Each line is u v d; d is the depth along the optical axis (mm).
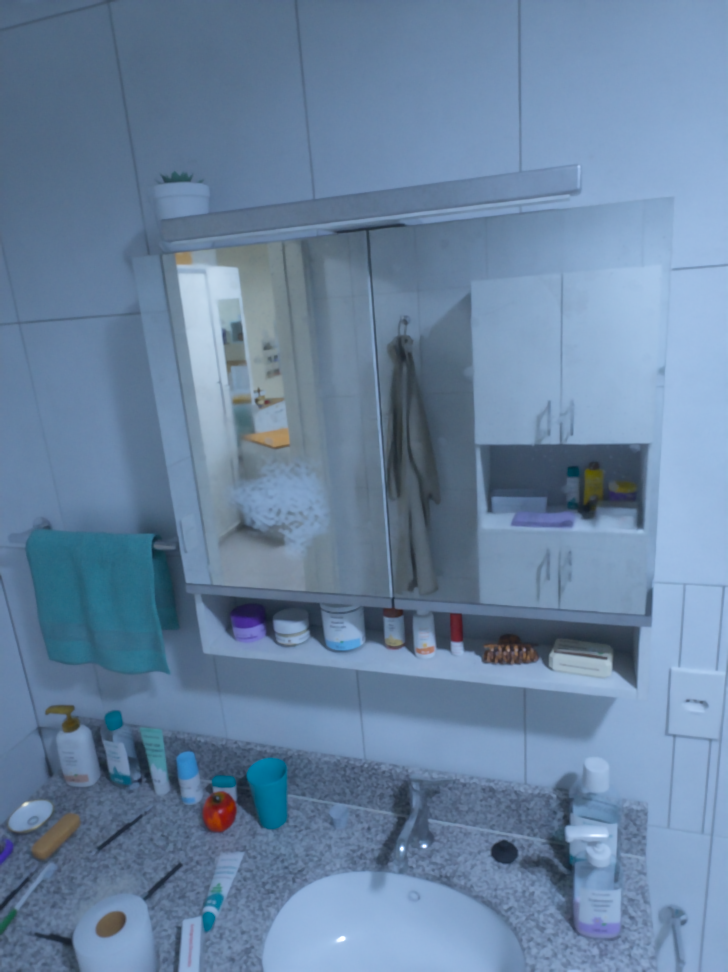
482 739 1170
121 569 1198
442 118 896
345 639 1078
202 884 1135
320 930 1160
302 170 974
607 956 961
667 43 798
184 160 1024
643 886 1065
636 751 1086
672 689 1028
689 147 821
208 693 1336
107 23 997
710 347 879
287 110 955
